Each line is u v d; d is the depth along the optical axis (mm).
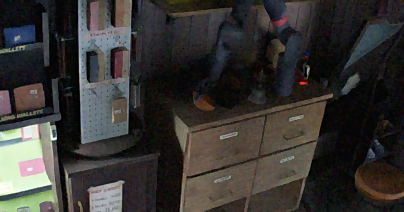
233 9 1966
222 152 2270
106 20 1812
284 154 2515
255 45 2672
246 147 2337
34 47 1697
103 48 1863
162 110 2304
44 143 2037
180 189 2291
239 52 2638
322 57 2996
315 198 3093
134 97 2067
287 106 2327
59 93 2027
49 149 1955
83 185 1985
